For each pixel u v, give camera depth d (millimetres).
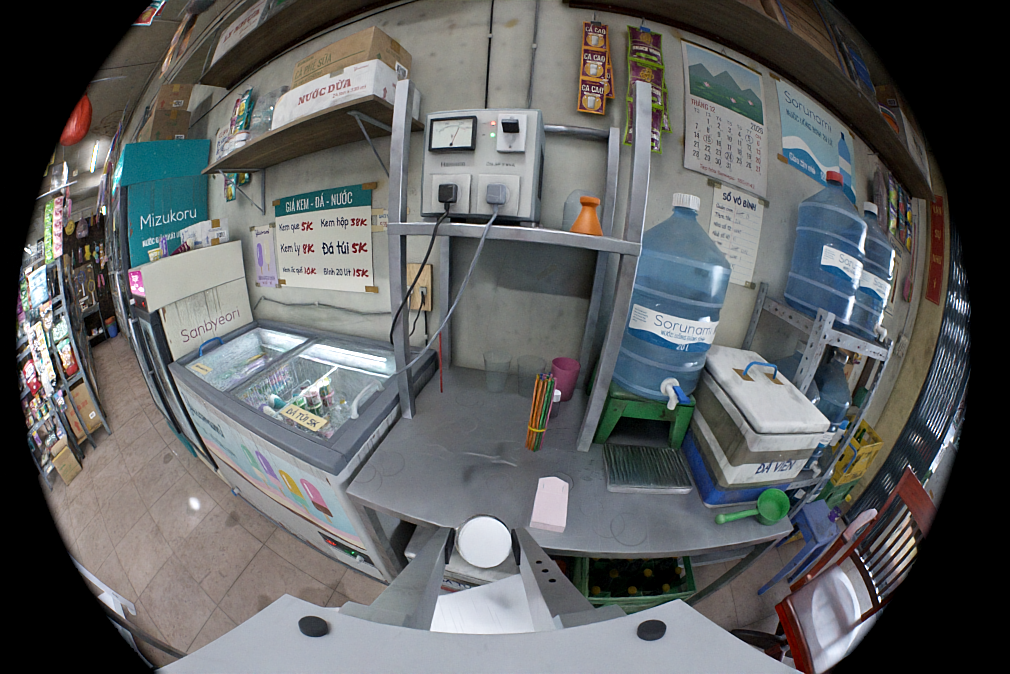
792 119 400
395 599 60
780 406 388
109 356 1568
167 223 762
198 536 660
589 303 823
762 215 591
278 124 522
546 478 546
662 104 527
